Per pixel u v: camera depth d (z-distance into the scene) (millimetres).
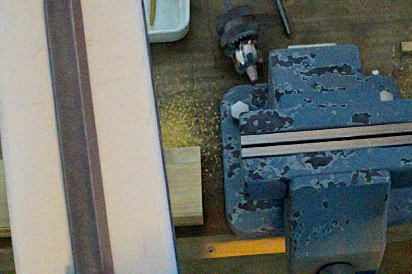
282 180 602
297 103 632
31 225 461
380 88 771
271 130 620
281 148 613
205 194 734
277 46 813
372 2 839
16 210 462
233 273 1102
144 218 467
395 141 615
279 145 619
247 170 604
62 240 461
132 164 471
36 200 464
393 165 605
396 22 827
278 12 833
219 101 782
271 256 1113
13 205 463
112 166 470
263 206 713
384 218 620
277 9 835
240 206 713
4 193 717
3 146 469
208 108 777
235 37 774
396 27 824
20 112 471
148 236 465
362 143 614
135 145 473
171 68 801
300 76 707
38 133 470
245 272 1102
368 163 606
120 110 476
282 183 604
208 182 740
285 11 834
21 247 459
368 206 611
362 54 808
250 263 1109
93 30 483
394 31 821
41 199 464
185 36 819
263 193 613
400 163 606
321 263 639
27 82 475
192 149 746
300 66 713
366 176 601
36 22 481
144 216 467
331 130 620
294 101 633
